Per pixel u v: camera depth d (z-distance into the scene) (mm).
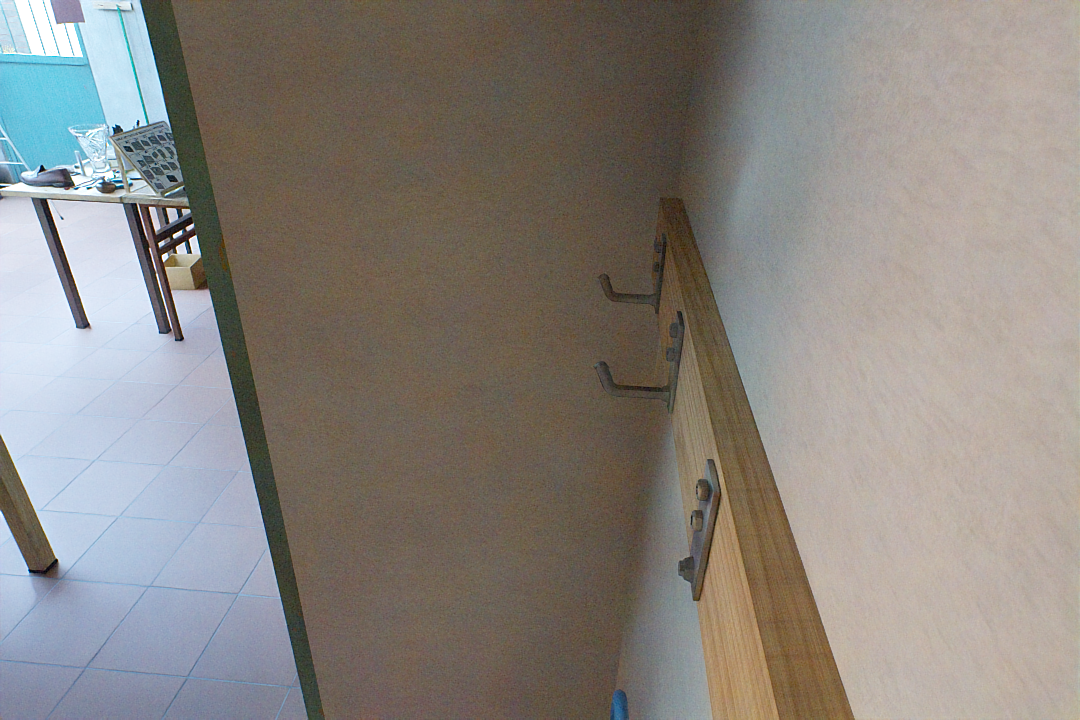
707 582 285
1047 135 118
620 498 844
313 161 671
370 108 642
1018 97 127
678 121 623
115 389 3250
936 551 145
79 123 5624
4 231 5126
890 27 187
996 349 128
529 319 735
